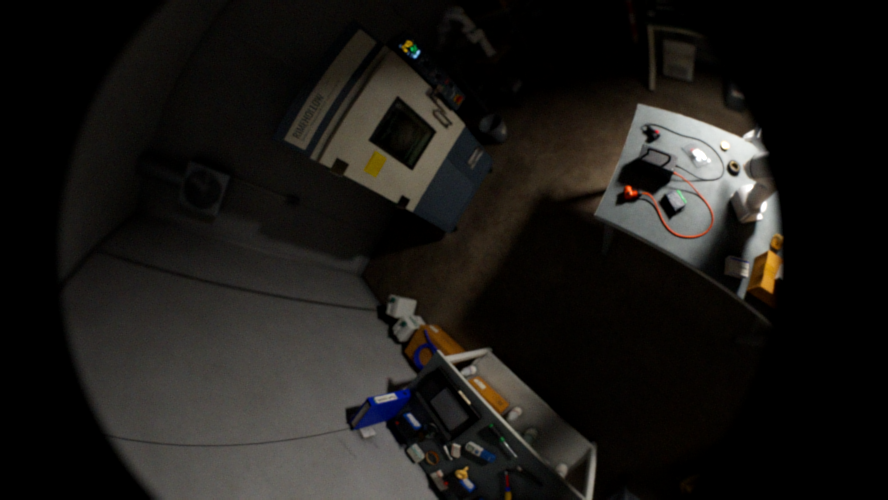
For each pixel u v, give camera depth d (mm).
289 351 1351
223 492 388
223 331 1113
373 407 1003
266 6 1047
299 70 1594
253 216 2049
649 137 658
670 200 565
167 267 1128
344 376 1442
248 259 1969
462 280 2113
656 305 979
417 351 1891
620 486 618
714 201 429
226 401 764
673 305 893
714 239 424
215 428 609
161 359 657
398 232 2970
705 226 458
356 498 677
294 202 2194
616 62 1347
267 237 2247
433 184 1819
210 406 680
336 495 651
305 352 1435
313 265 2737
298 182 2182
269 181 1992
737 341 466
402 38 1027
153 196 1279
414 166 1521
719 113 634
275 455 686
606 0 1346
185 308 1017
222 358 955
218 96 1294
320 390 1214
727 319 580
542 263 1637
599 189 1422
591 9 1531
